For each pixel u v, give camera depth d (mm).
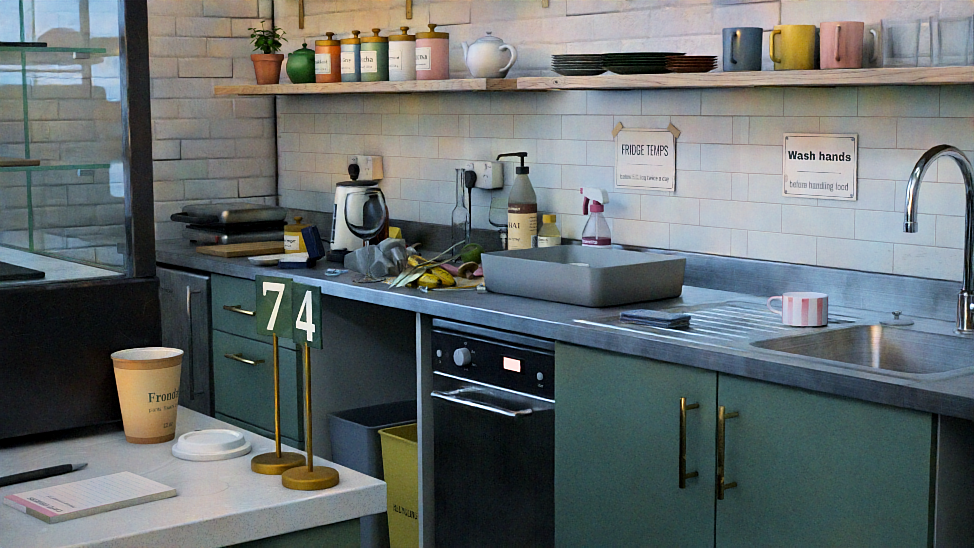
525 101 3817
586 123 3631
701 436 2572
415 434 3627
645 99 3455
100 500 1480
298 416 3739
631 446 2722
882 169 2923
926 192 2844
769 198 3170
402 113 4280
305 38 4708
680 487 2564
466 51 3721
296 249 4092
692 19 3324
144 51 1787
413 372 3956
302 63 4332
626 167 3523
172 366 1754
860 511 2301
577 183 3677
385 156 4371
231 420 4039
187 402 4258
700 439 2575
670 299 3157
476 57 3614
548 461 2982
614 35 3537
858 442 2293
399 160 4312
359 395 3850
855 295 2996
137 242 1805
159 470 1631
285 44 4812
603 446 2786
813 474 2373
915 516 2216
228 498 1514
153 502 1500
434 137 4160
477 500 3192
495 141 3934
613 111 3548
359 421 3818
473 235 4038
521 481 3060
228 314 4001
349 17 4485
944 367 2648
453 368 3218
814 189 3061
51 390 1752
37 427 1745
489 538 3168
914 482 2213
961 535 2258
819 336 2700
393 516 3551
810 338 2683
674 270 3159
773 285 3173
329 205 4654
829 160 3022
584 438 2829
